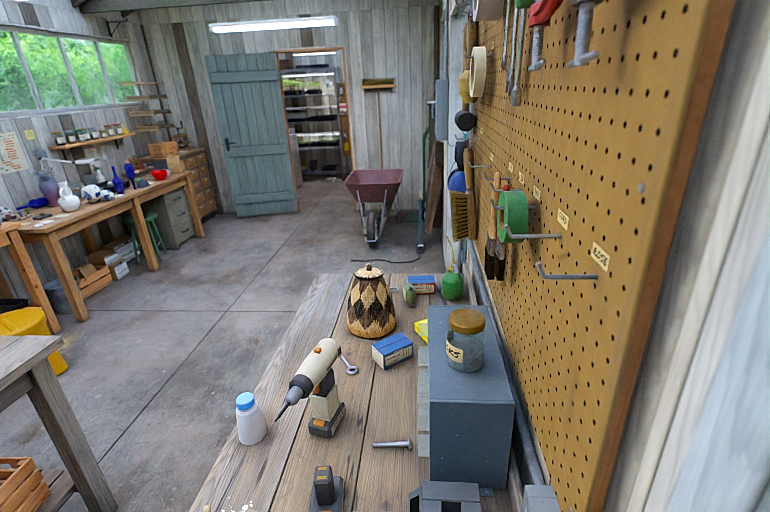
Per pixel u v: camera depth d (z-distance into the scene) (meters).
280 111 4.902
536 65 0.469
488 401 0.674
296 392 0.754
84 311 3.058
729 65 0.249
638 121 0.309
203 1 3.702
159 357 2.608
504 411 0.676
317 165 7.422
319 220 5.091
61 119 3.621
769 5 0.220
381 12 4.414
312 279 3.553
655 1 0.285
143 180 3.781
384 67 4.635
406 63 4.599
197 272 3.802
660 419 0.323
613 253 0.351
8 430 2.090
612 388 0.355
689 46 0.249
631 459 0.371
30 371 1.307
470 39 1.052
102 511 1.590
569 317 0.459
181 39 4.700
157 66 4.430
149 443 1.971
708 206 0.268
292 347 1.193
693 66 0.248
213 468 0.824
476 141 1.250
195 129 5.117
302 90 6.934
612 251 0.353
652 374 0.336
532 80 0.606
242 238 4.609
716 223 0.260
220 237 4.674
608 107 0.358
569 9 0.451
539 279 0.577
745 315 0.245
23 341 1.359
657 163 0.284
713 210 0.264
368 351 1.158
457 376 0.734
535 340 0.601
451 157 3.078
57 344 1.367
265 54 4.640
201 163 5.114
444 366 0.761
